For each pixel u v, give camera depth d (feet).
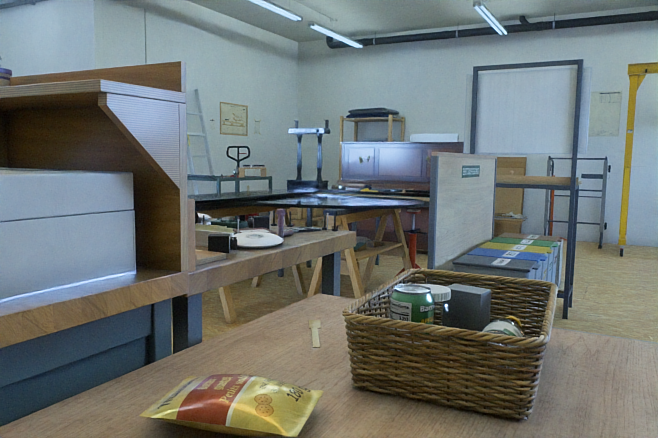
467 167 10.172
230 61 25.541
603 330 11.384
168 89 2.978
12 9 21.028
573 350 3.009
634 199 23.405
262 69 27.790
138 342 2.924
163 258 3.074
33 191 2.441
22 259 2.416
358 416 2.192
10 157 3.667
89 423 2.102
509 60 25.343
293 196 13.658
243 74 26.455
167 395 2.180
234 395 2.035
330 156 30.209
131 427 2.075
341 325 3.394
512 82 12.379
